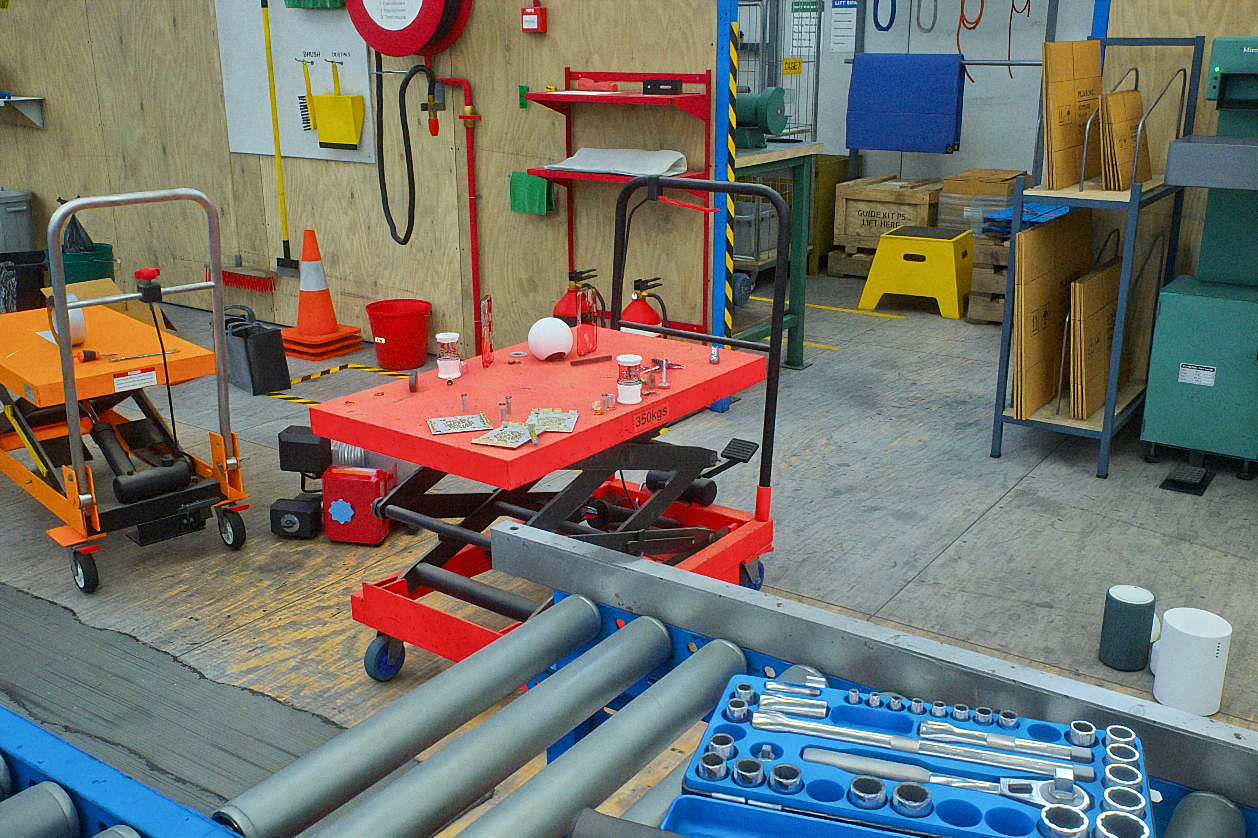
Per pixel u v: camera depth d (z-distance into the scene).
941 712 0.953
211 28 5.505
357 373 4.973
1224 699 2.540
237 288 5.871
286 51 5.245
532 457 2.152
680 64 4.170
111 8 5.883
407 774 0.949
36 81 6.401
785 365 5.028
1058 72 3.657
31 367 3.082
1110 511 3.521
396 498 2.514
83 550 2.956
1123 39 3.993
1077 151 3.838
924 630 2.837
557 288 4.731
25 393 2.999
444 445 2.193
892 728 0.964
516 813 0.901
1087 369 3.795
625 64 4.297
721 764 0.877
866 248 6.848
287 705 2.534
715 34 4.065
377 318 4.931
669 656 1.207
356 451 3.391
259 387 4.690
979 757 0.895
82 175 6.377
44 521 3.497
